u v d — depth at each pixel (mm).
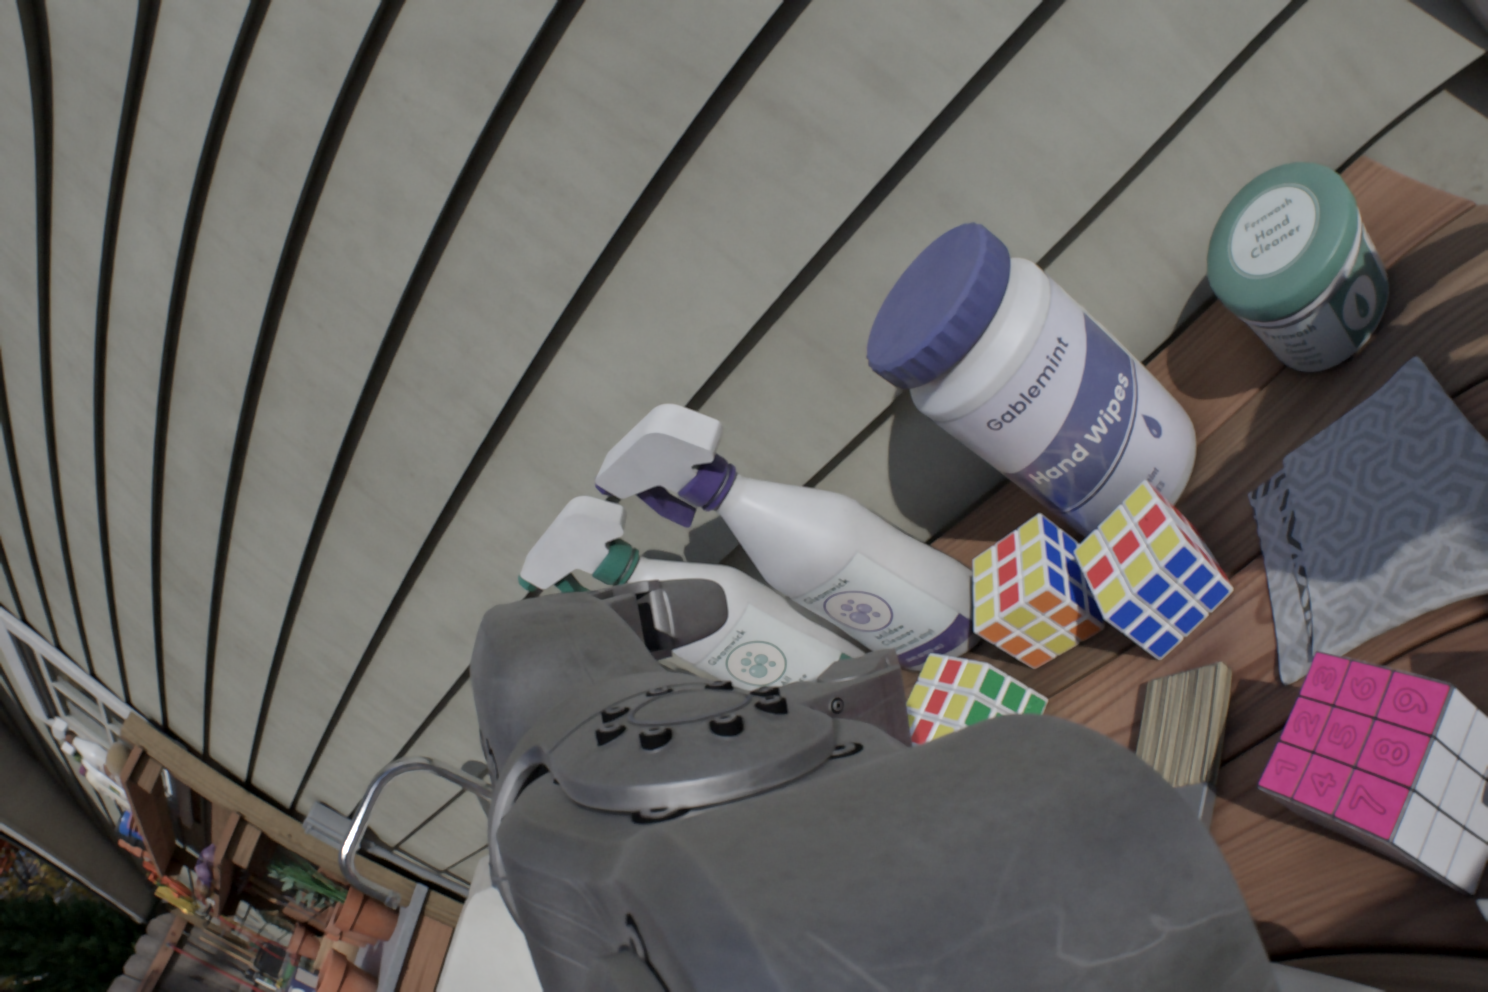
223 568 919
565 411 651
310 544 842
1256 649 316
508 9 441
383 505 763
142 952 3887
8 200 584
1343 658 218
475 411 659
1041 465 416
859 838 53
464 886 1471
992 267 378
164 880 3033
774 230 517
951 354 387
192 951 4085
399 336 634
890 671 184
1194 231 452
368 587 854
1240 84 379
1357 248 294
